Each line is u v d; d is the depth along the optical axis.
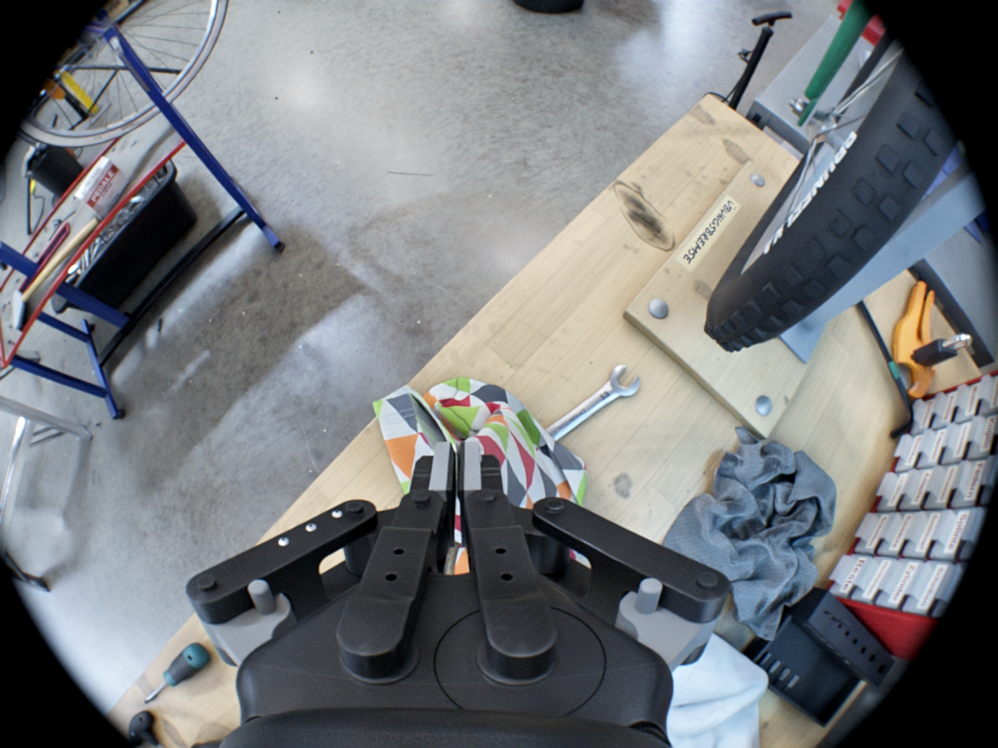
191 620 0.393
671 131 0.530
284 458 1.281
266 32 1.909
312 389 1.334
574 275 0.478
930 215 0.207
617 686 0.064
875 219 0.134
